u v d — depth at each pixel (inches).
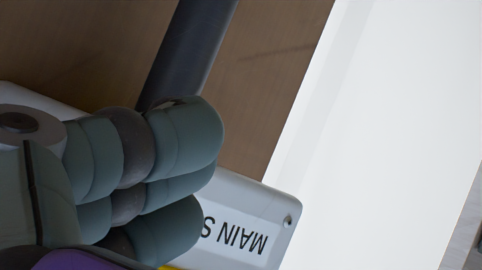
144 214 7.54
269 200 18.36
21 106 5.83
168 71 18.06
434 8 51.82
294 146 46.92
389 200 53.53
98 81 19.41
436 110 54.41
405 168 53.78
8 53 17.83
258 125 22.89
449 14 52.92
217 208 17.46
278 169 46.56
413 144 53.71
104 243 7.30
